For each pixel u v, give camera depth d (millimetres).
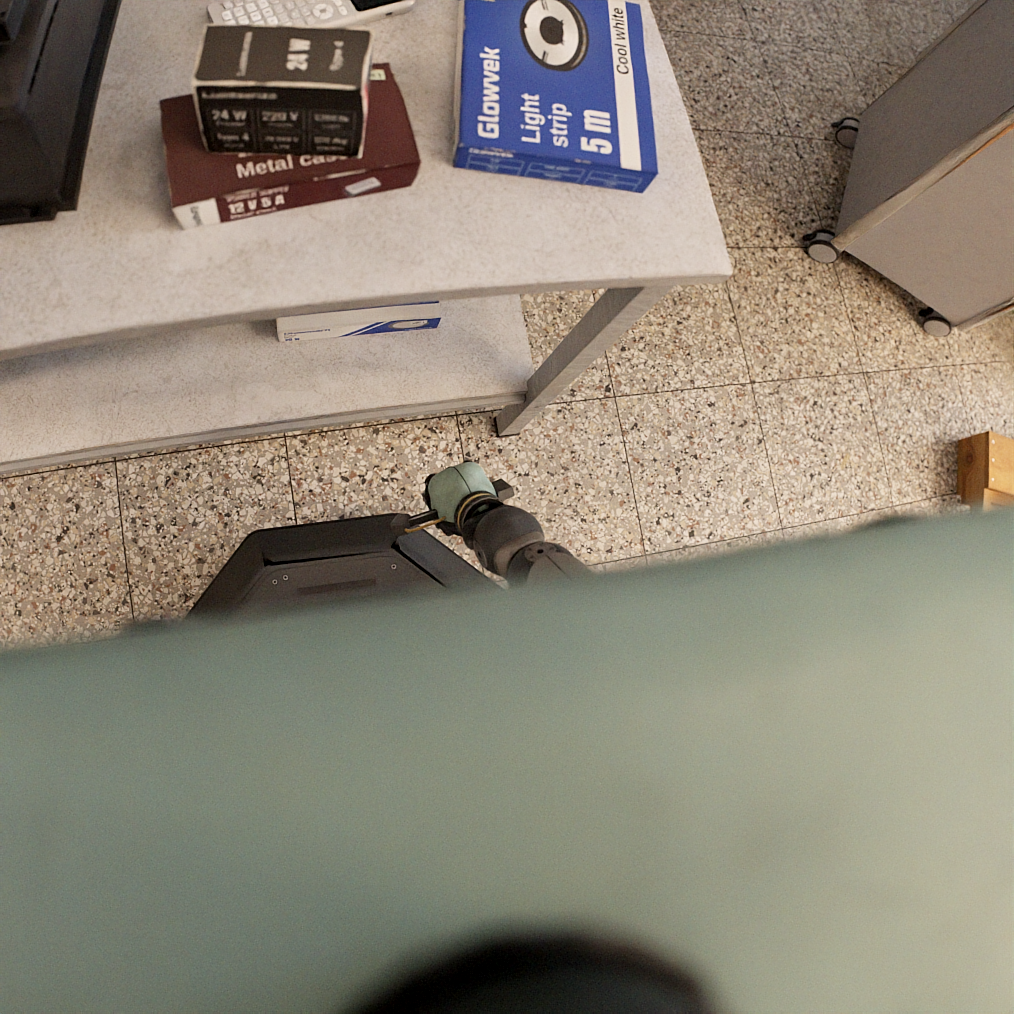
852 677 120
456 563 1148
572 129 634
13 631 1151
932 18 1973
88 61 555
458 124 613
